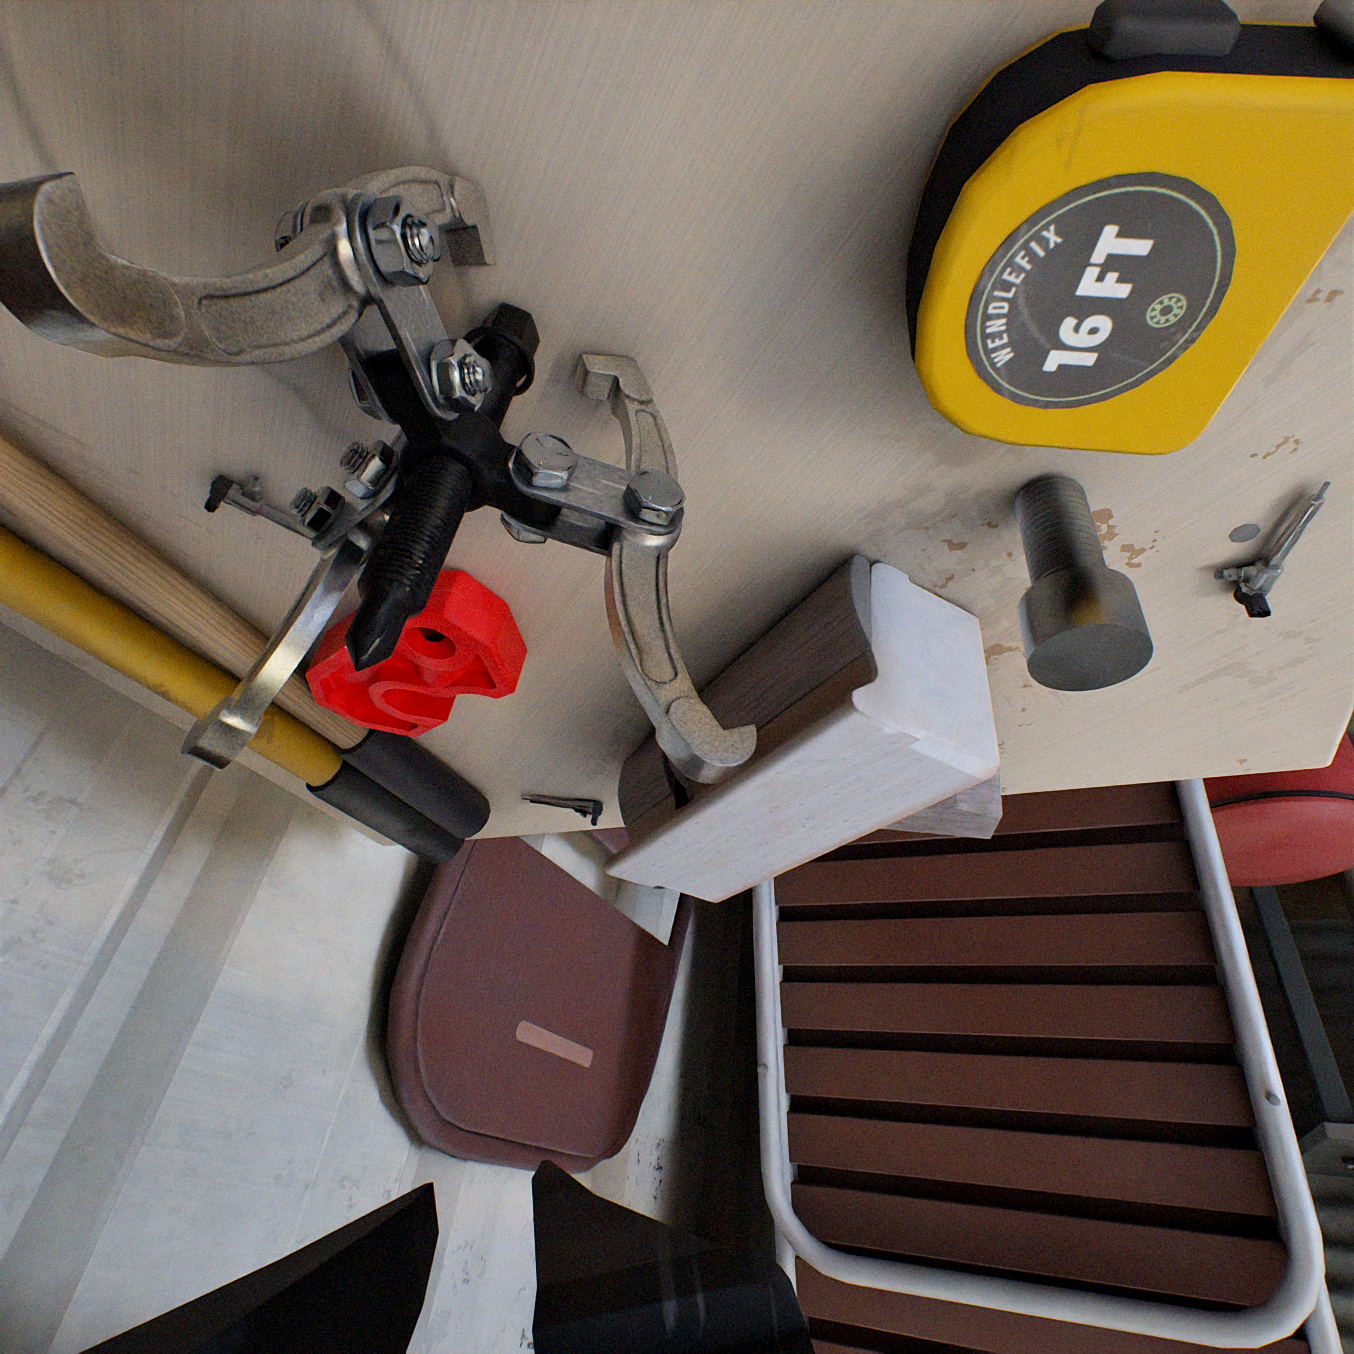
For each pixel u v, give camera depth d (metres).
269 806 0.567
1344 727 0.316
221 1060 0.492
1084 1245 0.637
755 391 0.221
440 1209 0.648
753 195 0.179
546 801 0.459
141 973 0.487
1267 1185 0.599
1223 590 0.262
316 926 0.577
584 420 0.237
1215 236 0.139
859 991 0.774
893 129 0.165
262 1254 0.496
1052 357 0.161
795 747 0.248
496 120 0.173
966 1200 0.704
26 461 0.264
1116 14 0.129
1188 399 0.165
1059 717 0.334
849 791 0.266
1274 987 1.740
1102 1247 0.631
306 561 0.309
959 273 0.150
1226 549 0.247
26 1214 0.416
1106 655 0.199
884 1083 0.739
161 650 0.347
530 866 0.728
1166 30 0.127
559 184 0.183
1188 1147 0.626
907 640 0.254
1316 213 0.134
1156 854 0.697
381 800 0.440
